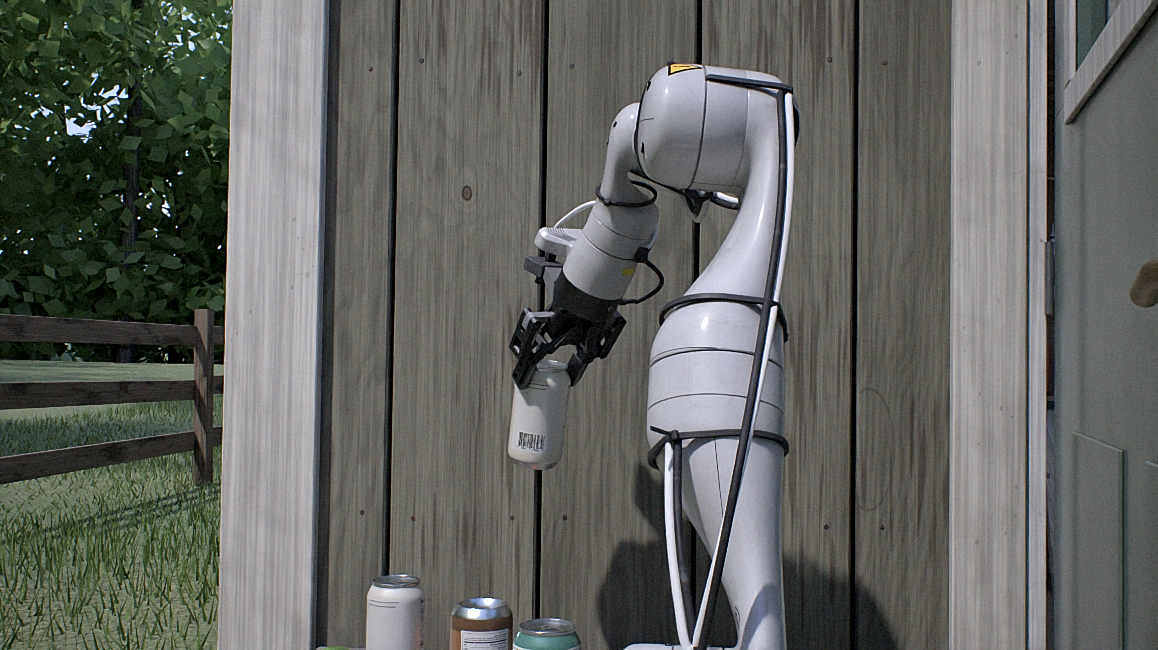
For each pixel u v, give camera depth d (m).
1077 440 1.148
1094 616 1.046
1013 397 1.347
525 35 1.445
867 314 1.389
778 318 0.729
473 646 1.102
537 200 1.436
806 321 1.396
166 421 12.095
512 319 1.435
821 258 1.397
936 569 1.370
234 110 1.461
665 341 0.719
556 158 1.436
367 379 1.452
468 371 1.439
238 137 1.460
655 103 0.774
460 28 1.454
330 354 1.459
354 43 1.468
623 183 1.126
